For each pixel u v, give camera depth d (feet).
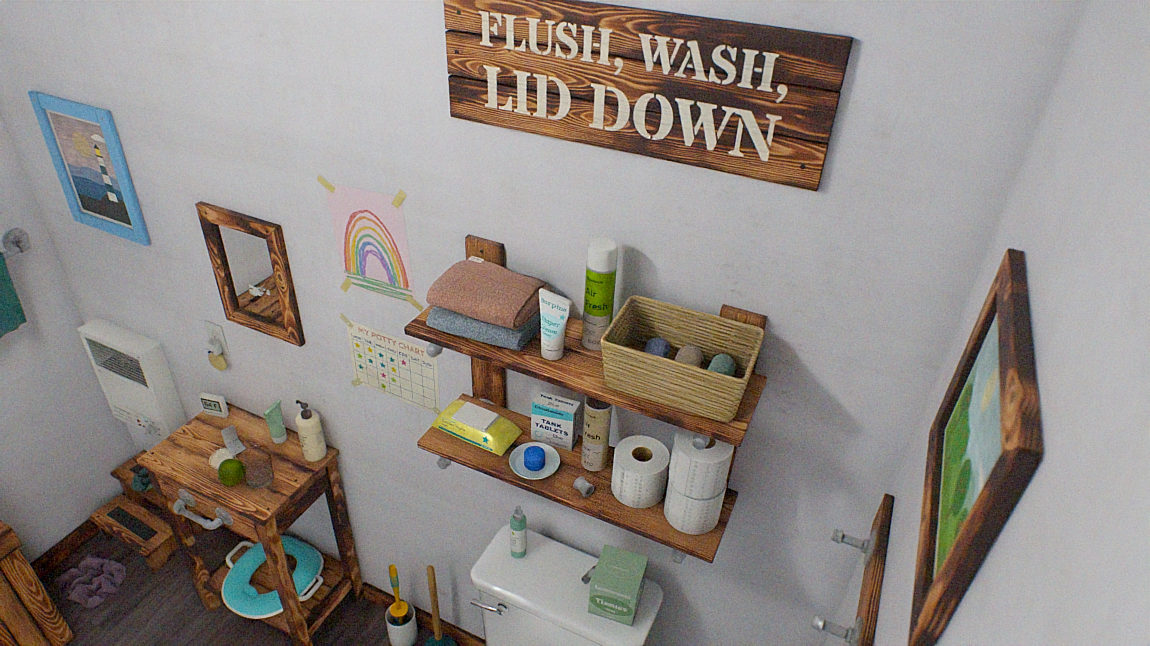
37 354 7.931
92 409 8.743
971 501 2.373
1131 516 1.310
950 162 3.563
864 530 4.957
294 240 5.985
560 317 4.467
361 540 8.077
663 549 5.953
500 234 5.017
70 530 8.902
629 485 4.913
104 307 7.949
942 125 3.495
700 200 4.246
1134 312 1.575
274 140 5.500
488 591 6.038
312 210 5.709
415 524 7.411
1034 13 3.112
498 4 4.104
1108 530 1.386
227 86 5.426
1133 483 1.342
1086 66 2.672
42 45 6.132
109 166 6.536
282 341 6.789
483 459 5.335
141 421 8.403
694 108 3.925
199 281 6.885
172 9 5.272
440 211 5.145
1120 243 1.787
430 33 4.454
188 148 5.979
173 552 9.071
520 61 4.227
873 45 3.450
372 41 4.665
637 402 4.333
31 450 8.162
